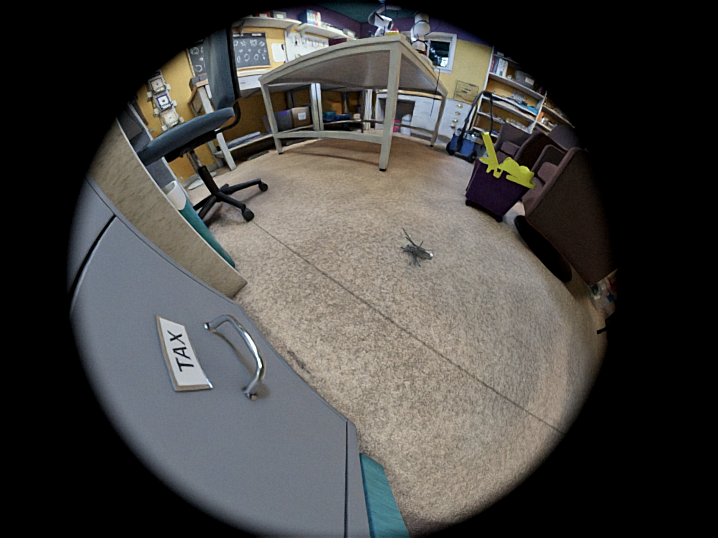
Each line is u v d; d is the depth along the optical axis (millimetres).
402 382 274
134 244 95
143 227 138
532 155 484
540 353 241
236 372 135
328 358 309
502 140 761
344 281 415
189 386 67
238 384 120
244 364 163
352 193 686
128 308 56
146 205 128
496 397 217
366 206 617
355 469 99
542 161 355
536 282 380
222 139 888
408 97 1420
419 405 243
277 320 358
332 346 323
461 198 695
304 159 1070
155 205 142
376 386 273
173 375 61
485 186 509
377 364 298
